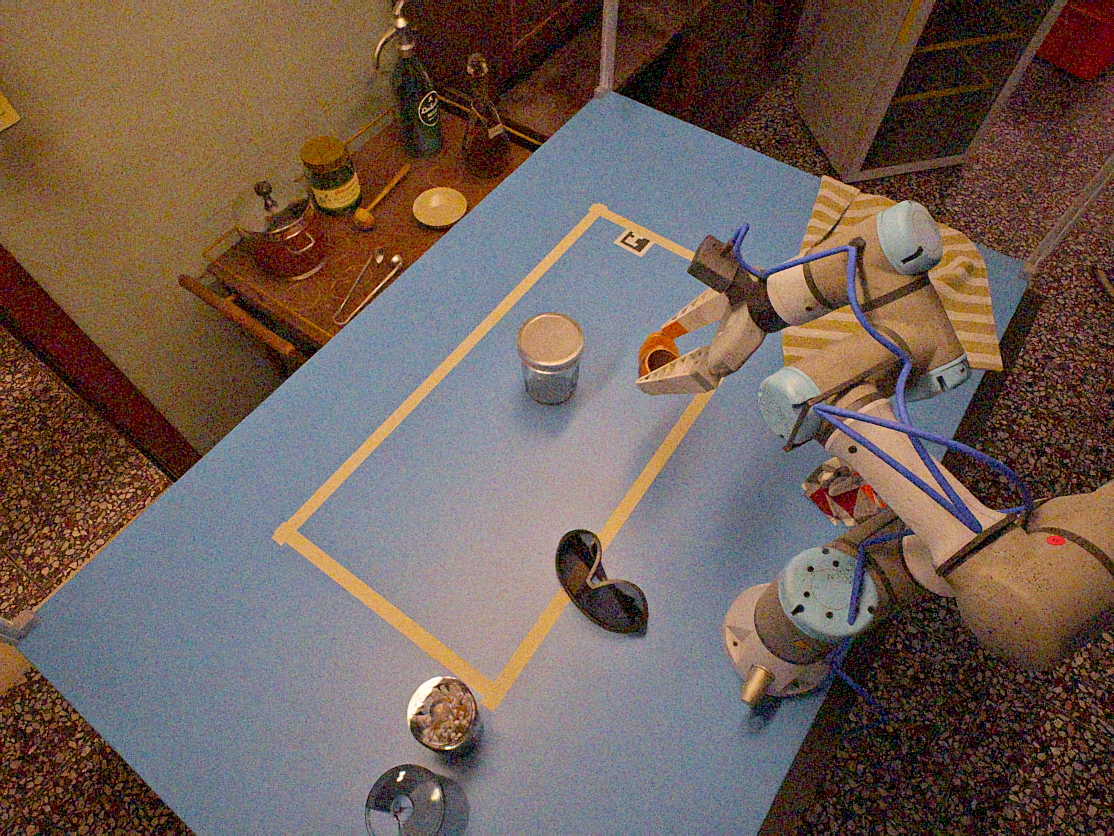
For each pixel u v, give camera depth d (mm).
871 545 702
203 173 1383
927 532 513
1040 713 1581
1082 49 2698
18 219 1148
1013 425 1963
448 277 1153
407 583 889
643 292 1129
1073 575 456
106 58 1134
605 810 756
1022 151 2547
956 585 498
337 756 788
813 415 558
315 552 912
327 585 889
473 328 1097
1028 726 1567
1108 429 1951
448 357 1069
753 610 785
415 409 1022
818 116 2529
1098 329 2129
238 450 992
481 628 858
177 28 1202
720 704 809
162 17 1173
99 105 1162
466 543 915
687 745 788
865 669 829
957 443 479
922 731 1566
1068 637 446
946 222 2371
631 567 895
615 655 839
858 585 660
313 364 1067
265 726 805
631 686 821
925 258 571
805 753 784
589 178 1269
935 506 508
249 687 828
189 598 884
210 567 904
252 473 973
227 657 846
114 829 1495
